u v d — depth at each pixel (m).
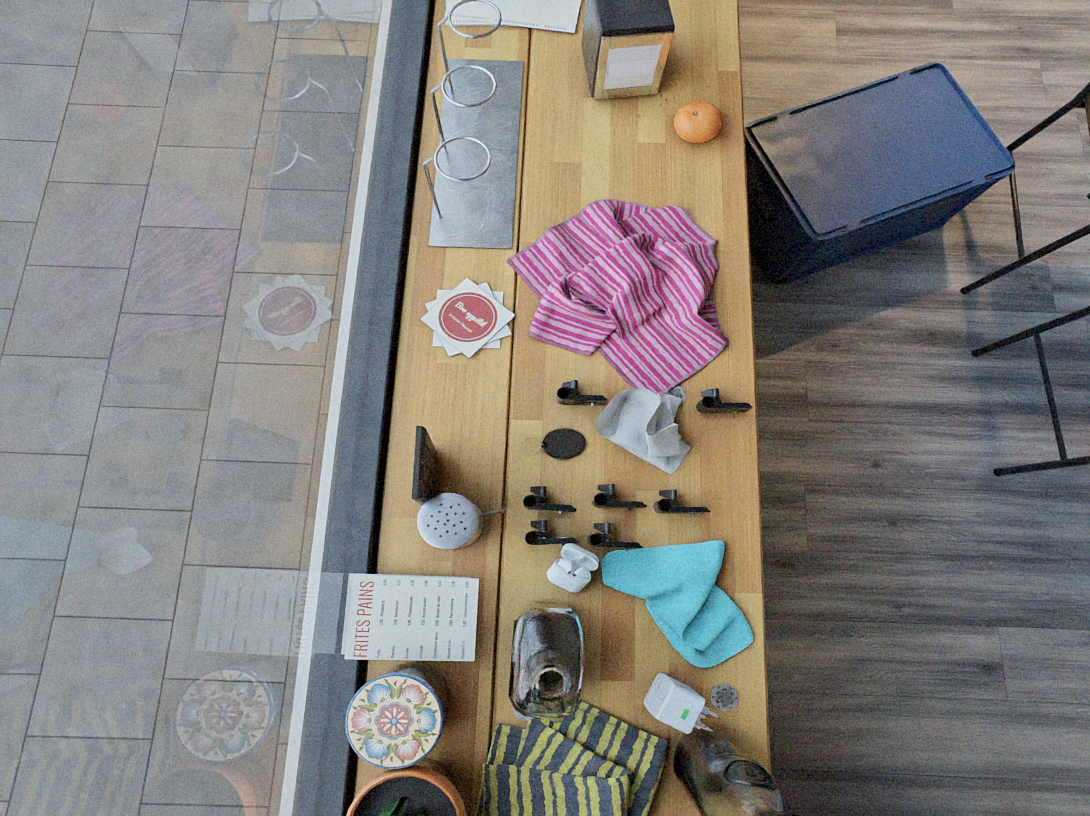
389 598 0.838
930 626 1.769
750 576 0.896
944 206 1.903
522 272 1.005
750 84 2.205
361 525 0.893
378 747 0.737
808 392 1.933
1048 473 1.878
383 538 0.904
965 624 1.771
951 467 1.880
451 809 0.742
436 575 0.893
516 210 1.034
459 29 1.122
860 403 1.926
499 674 0.861
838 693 1.724
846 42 2.253
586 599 0.886
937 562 1.812
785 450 1.888
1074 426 1.915
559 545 0.904
